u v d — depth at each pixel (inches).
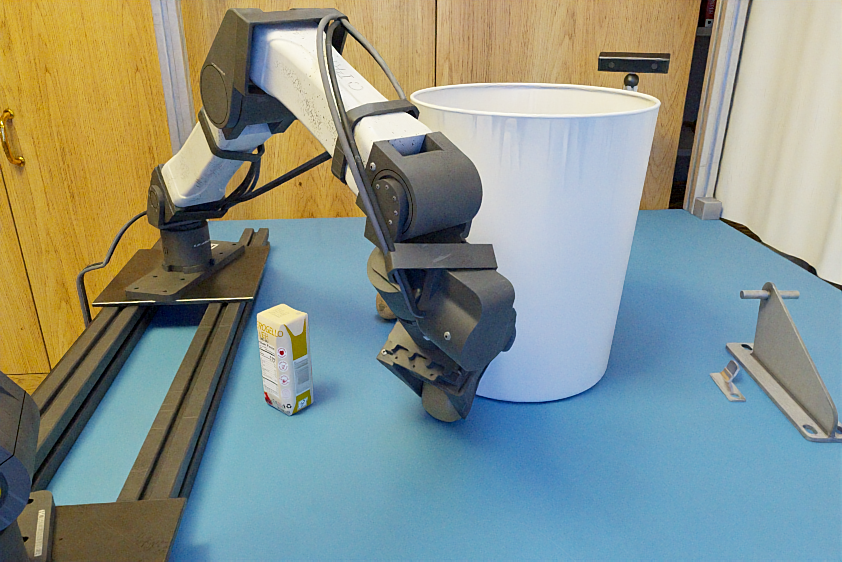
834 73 39.09
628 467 23.53
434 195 18.18
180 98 44.97
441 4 51.42
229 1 49.98
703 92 49.73
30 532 17.52
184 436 22.48
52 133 52.54
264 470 23.28
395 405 27.10
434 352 22.94
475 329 18.10
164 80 44.42
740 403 27.36
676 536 20.48
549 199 23.19
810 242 42.11
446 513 21.36
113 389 28.12
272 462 23.69
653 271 40.92
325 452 24.24
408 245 18.36
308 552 19.81
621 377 29.23
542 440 24.97
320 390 28.13
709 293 37.83
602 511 21.47
